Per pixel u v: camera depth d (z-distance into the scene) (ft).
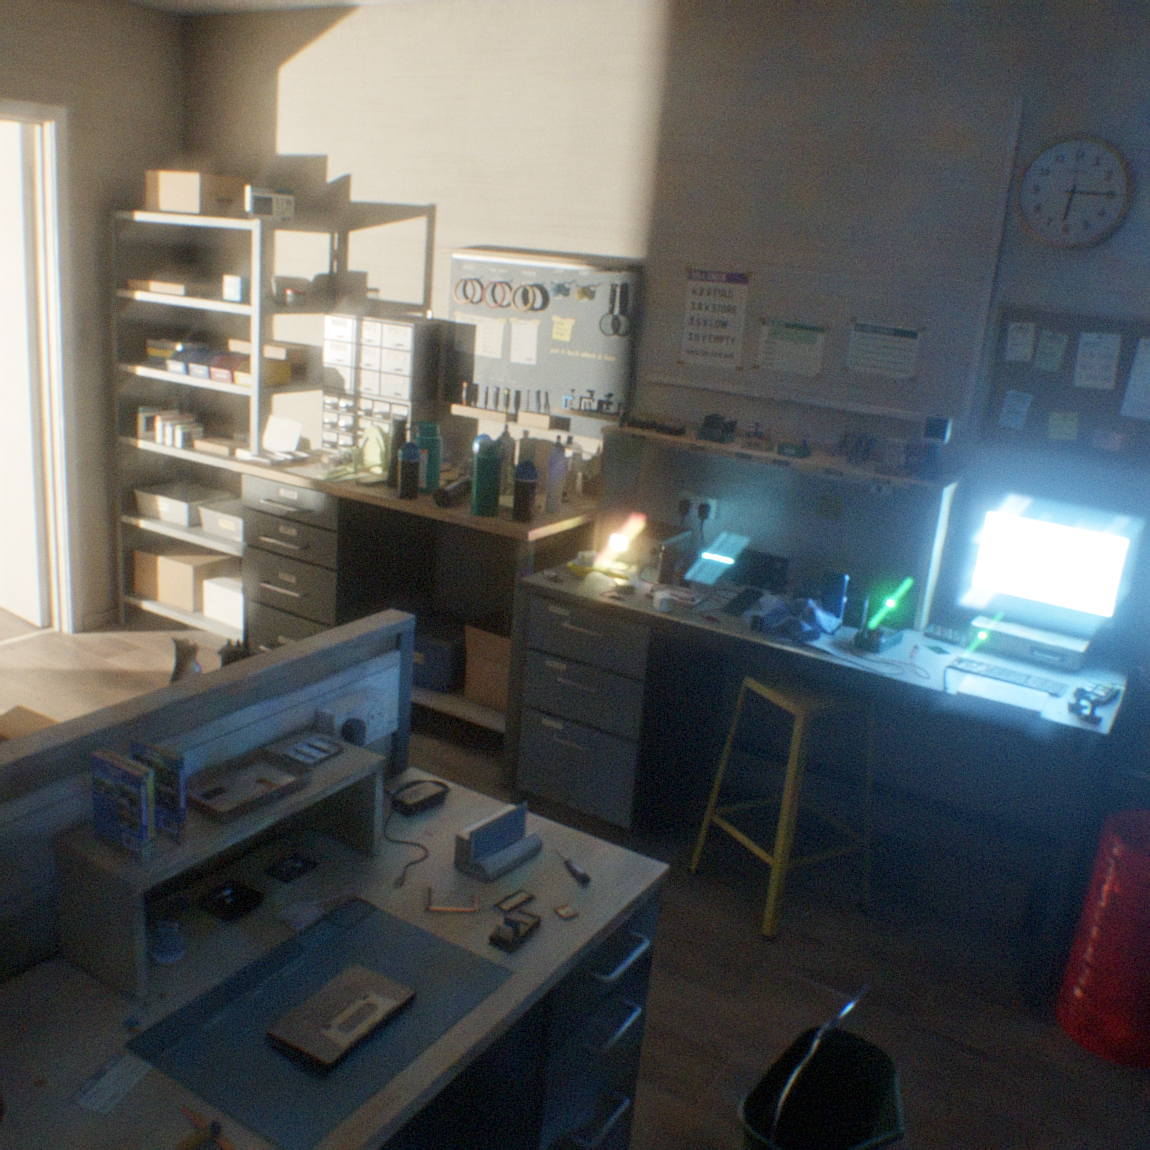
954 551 10.944
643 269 12.097
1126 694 10.356
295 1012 4.704
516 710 11.381
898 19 10.241
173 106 15.029
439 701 12.832
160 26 14.576
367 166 13.764
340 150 13.936
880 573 11.380
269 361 14.288
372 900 5.652
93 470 15.213
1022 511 10.534
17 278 14.291
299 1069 4.448
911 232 10.565
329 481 12.596
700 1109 7.772
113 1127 4.070
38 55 13.244
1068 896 9.727
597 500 11.913
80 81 13.788
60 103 13.628
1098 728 8.428
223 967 5.031
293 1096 4.303
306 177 14.307
